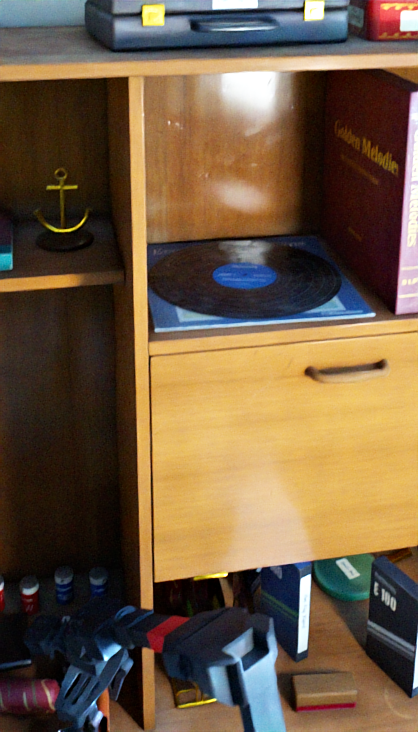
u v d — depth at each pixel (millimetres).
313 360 1211
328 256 1436
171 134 1449
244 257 1427
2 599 1557
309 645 1490
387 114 1221
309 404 1229
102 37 1158
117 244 1340
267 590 1499
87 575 1647
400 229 1201
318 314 1229
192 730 1335
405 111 1163
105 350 1534
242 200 1505
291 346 1198
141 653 1300
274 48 1142
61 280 1225
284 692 1400
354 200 1364
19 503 1586
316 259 1418
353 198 1368
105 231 1391
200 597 1557
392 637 1404
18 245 1332
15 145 1405
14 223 1427
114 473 1606
